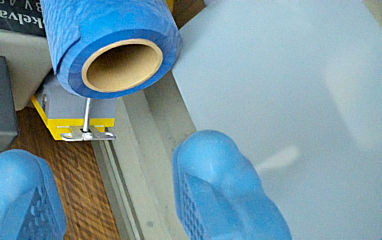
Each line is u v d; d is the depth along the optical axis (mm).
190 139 118
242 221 100
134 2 159
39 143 341
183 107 377
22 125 337
